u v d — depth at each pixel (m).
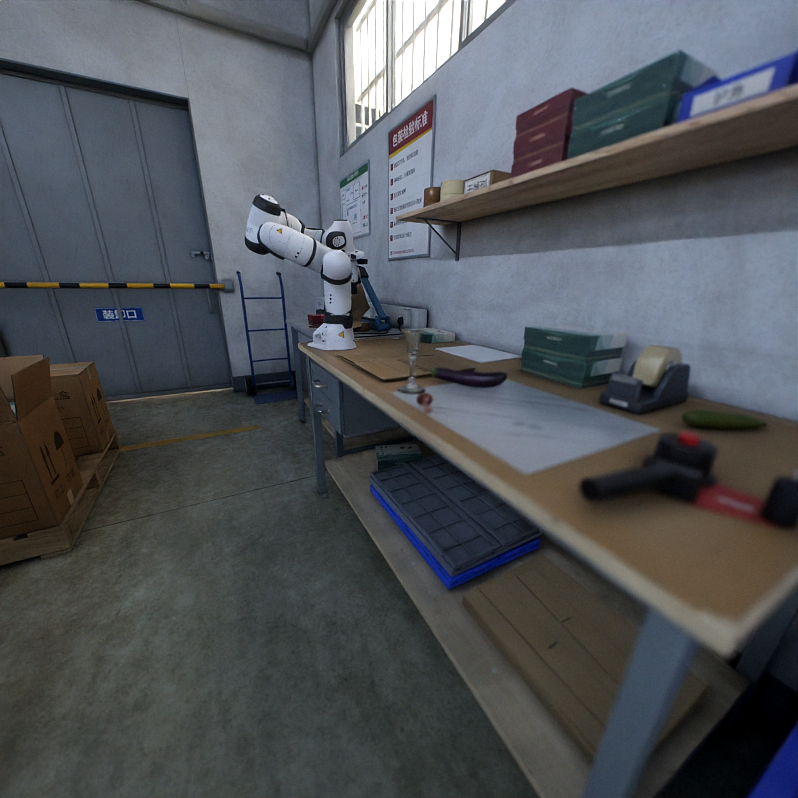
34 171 2.524
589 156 0.792
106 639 1.089
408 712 0.914
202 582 1.298
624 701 0.416
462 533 1.166
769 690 0.869
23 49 2.247
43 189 2.571
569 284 1.181
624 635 0.887
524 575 1.061
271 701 0.934
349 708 0.921
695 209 0.856
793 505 0.400
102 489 1.862
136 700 0.932
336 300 1.398
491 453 0.586
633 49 0.920
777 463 0.568
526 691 0.803
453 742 0.855
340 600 1.232
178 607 1.198
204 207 2.930
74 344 2.924
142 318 3.084
